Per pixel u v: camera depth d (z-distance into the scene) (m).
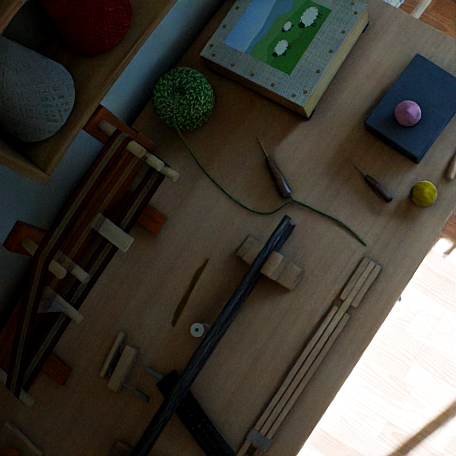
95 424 1.033
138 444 0.904
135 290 1.090
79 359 1.061
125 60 0.828
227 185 1.133
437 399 1.807
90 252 1.106
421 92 1.126
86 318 1.078
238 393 1.049
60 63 0.826
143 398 1.032
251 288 1.062
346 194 1.128
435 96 1.124
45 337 1.011
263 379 1.054
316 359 1.049
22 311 0.914
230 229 1.115
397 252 1.103
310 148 1.148
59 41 0.835
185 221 1.119
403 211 1.120
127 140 0.919
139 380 1.053
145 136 1.084
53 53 0.831
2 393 1.043
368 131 1.148
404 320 1.861
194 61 1.191
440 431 1.785
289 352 1.065
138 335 1.072
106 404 1.042
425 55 1.188
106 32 0.792
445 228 1.923
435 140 1.149
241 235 1.112
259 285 1.092
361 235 1.111
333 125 1.157
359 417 1.797
